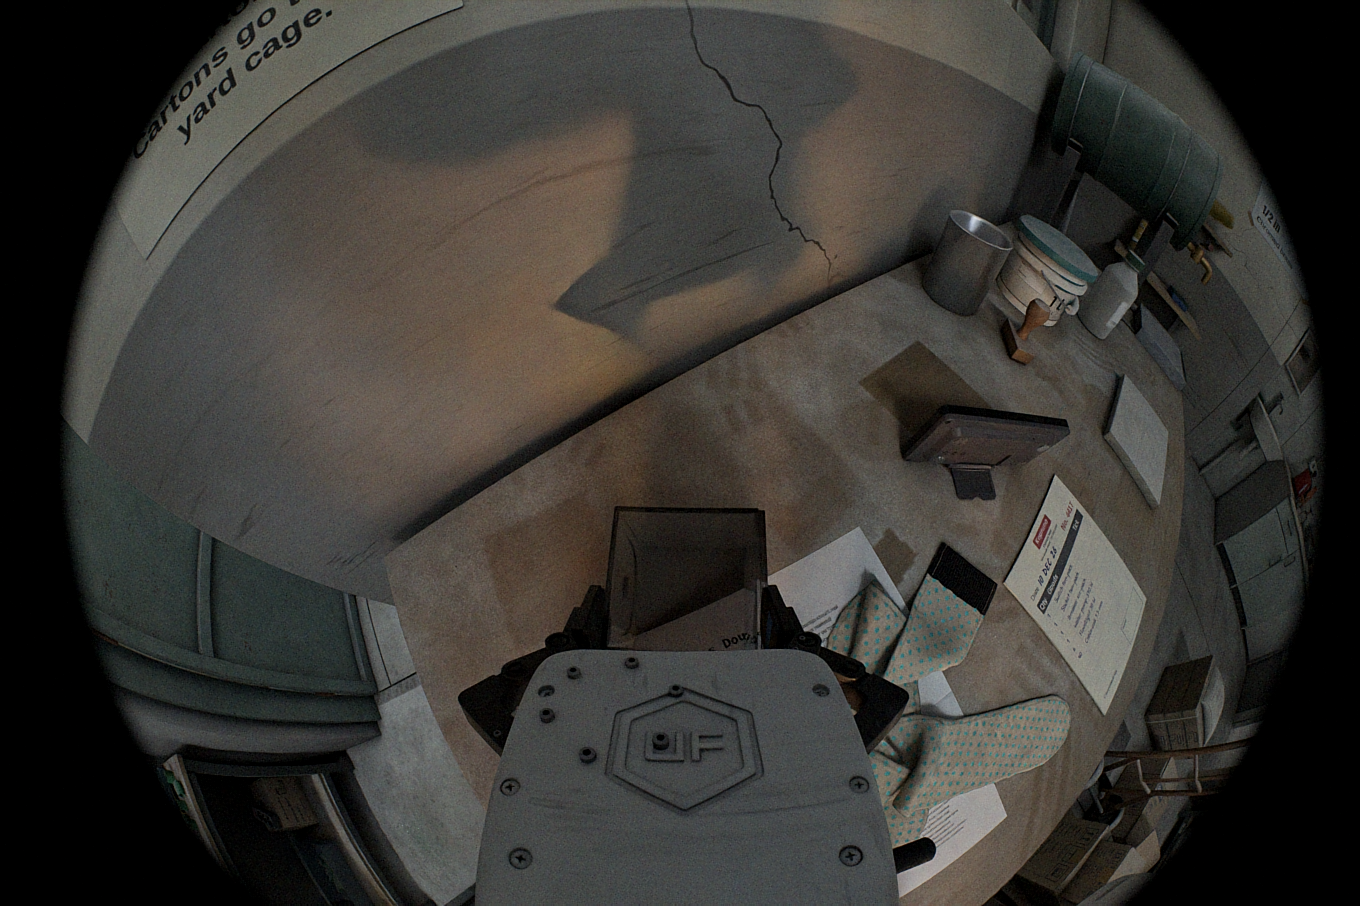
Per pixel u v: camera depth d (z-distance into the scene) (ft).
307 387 0.478
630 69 0.435
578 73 0.401
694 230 0.818
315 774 1.551
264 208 0.226
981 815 0.417
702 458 0.963
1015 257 1.189
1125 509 0.760
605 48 0.381
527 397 0.906
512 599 0.789
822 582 0.786
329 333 0.456
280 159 0.196
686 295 0.974
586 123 0.487
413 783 2.213
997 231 1.025
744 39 0.455
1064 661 0.580
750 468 0.942
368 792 1.988
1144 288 2.012
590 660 0.347
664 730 0.261
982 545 0.788
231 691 0.907
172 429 0.229
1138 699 1.767
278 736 1.152
